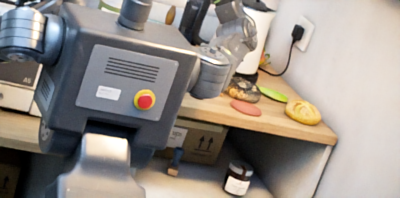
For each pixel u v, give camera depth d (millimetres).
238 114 3048
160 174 3258
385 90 3006
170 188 3191
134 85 2492
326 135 3138
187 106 2977
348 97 3163
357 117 3105
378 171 2968
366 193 3000
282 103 3262
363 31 3153
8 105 2964
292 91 3401
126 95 2496
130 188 2532
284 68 3522
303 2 3487
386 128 2971
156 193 3129
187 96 3046
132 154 2576
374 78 3063
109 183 2514
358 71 3141
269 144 3464
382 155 2965
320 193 3206
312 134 3121
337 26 3282
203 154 3413
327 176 3189
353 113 3126
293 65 3474
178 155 3268
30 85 2960
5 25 2455
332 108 3229
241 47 2856
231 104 3092
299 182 3265
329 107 3245
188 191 3212
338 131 3179
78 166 2495
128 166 2541
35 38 2446
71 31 2443
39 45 2453
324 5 3370
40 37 2457
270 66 3568
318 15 3391
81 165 2497
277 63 3568
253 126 3056
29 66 2938
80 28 2408
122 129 2565
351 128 3122
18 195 3325
